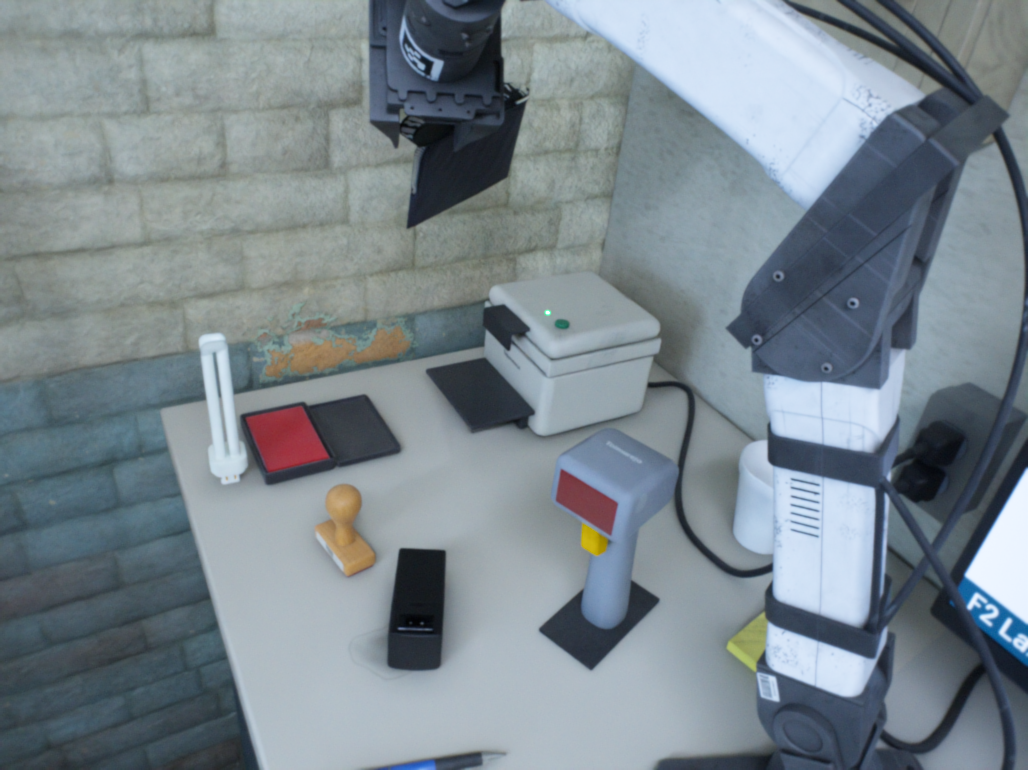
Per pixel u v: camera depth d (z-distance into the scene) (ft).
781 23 1.139
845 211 1.088
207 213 2.714
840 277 1.127
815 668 1.473
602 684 2.022
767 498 2.330
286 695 1.914
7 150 2.340
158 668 3.707
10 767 3.594
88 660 3.480
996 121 1.137
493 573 2.311
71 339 2.718
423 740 1.847
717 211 2.976
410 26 1.611
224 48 2.479
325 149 2.801
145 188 2.586
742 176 2.833
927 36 1.262
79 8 2.244
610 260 3.644
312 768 1.766
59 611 3.277
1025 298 1.274
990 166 2.067
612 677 2.043
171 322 2.860
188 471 2.567
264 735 1.822
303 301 3.067
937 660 2.187
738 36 1.156
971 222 2.139
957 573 1.793
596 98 3.250
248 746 3.603
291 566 2.263
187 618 3.637
